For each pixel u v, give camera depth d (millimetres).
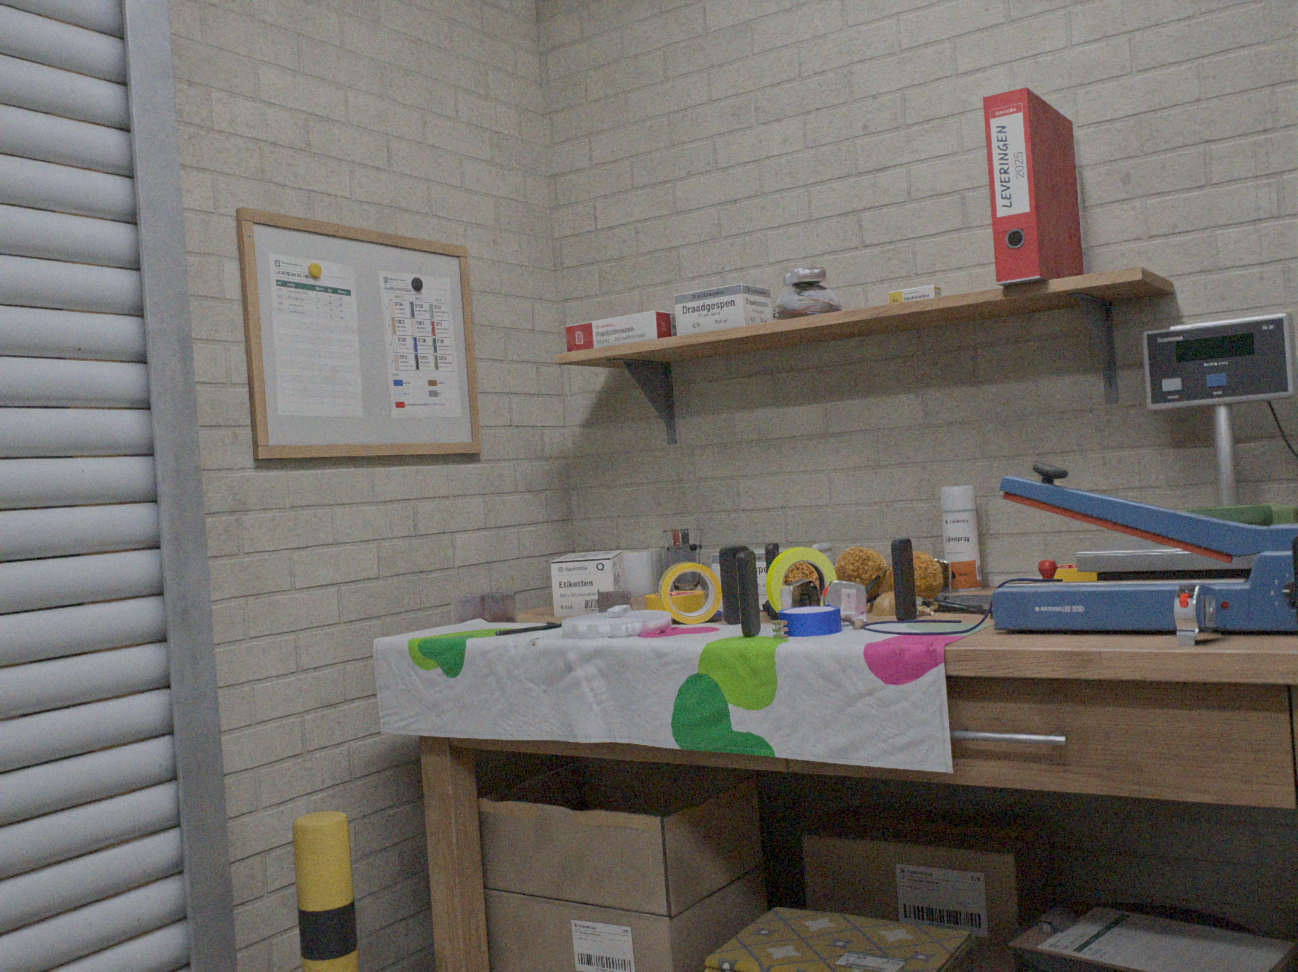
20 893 1785
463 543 2682
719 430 2771
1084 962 1809
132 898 1936
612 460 2934
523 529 2852
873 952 2015
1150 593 1634
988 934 2172
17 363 1834
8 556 1810
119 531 1947
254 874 2182
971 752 1709
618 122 2888
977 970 2072
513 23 2935
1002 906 2158
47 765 1843
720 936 2235
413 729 2213
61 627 1859
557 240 2998
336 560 2382
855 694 1738
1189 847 2262
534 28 3002
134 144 1976
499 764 2735
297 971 2247
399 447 2514
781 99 2655
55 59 1916
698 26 2760
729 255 2739
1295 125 2124
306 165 2379
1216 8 2184
